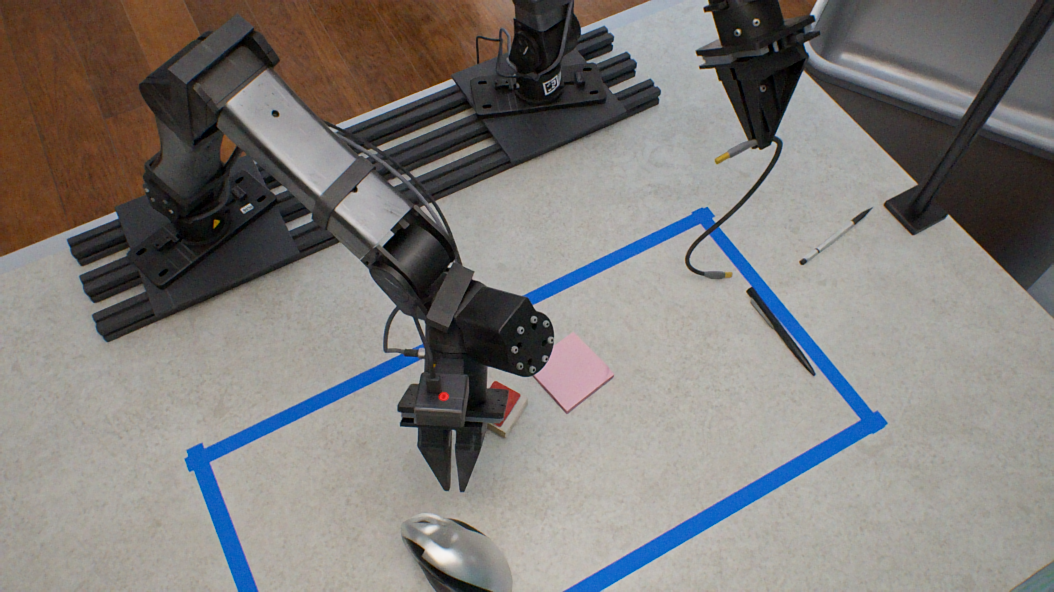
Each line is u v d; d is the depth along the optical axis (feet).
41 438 3.279
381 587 2.988
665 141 4.051
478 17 8.288
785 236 3.764
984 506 3.133
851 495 3.156
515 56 3.767
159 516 3.120
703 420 3.312
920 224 3.748
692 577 3.004
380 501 3.148
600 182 3.923
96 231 3.664
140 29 8.210
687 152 4.015
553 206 3.852
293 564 3.030
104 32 8.189
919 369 3.424
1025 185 4.819
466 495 3.159
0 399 3.364
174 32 8.187
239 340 3.499
